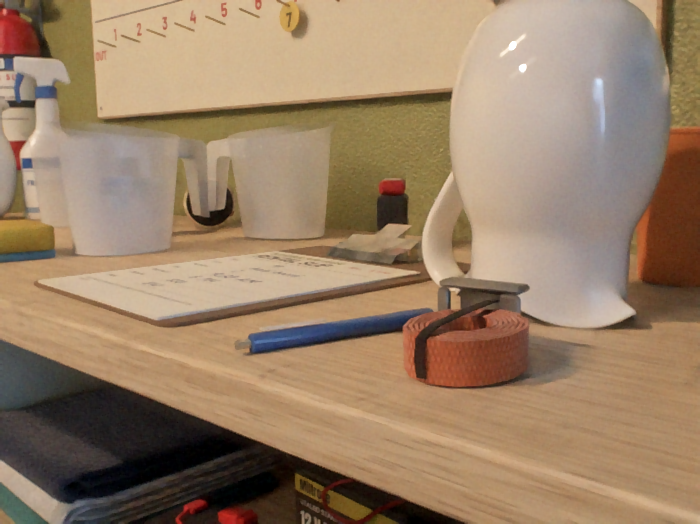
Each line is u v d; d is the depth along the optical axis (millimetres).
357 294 564
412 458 294
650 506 229
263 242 896
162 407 930
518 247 453
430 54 886
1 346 930
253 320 482
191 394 397
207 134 1226
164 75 1267
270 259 717
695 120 703
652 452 265
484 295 406
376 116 973
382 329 441
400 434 297
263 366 378
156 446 809
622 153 420
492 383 340
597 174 421
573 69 412
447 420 299
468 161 455
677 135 554
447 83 874
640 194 439
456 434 284
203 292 552
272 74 1080
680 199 561
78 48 1486
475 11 837
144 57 1302
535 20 424
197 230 1046
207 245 875
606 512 239
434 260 584
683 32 702
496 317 374
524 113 421
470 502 276
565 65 413
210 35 1169
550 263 446
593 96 412
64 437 834
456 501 281
